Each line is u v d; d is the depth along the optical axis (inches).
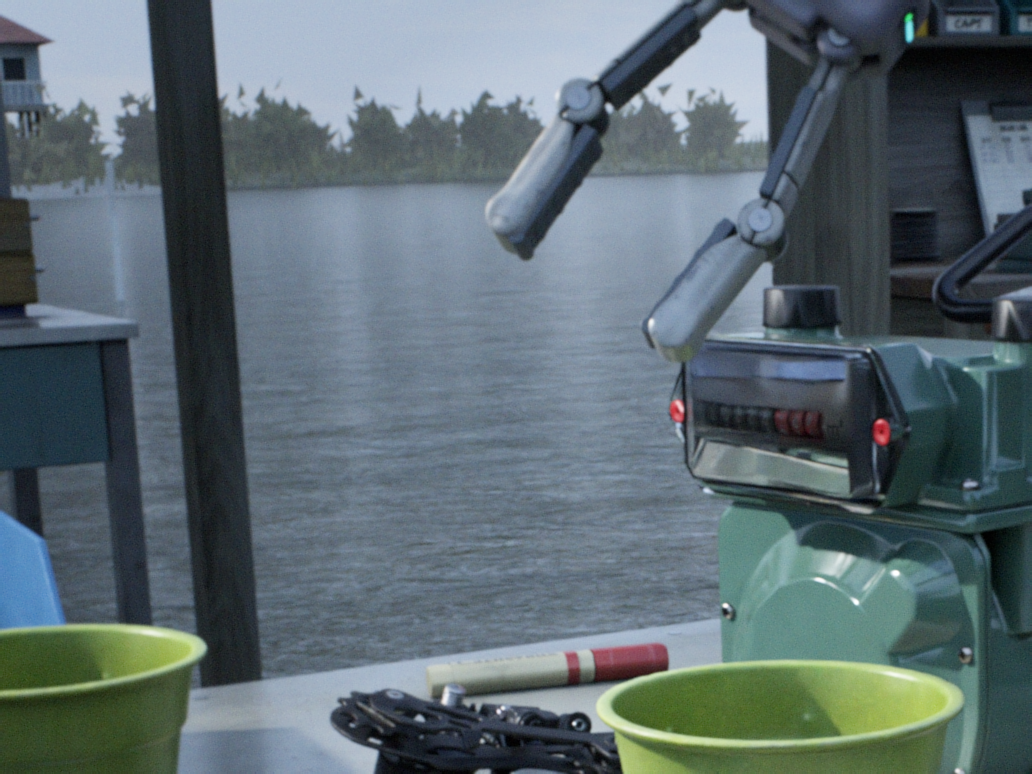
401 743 43.58
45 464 139.15
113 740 34.72
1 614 45.64
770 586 40.08
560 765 44.73
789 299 40.91
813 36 25.44
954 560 37.62
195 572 174.31
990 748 38.81
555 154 25.26
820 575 39.09
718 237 25.09
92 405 139.88
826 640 39.12
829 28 25.25
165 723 35.48
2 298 148.21
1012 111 200.53
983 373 37.05
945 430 37.32
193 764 47.78
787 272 101.64
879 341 37.62
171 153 166.26
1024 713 39.04
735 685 34.23
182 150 166.26
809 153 25.30
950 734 38.19
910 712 33.46
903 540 38.34
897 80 195.62
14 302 148.61
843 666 34.17
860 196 99.95
